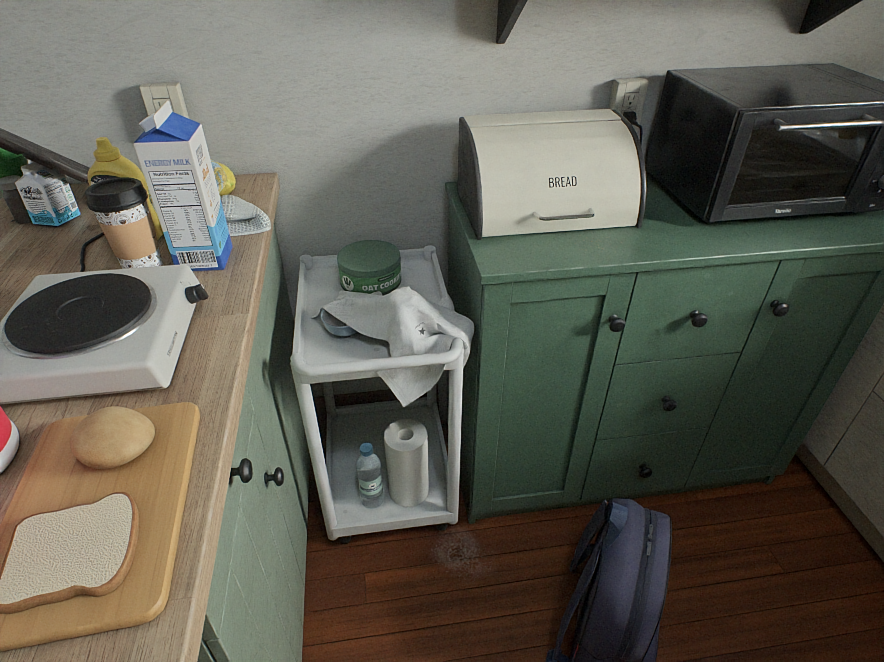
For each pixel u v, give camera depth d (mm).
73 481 624
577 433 1422
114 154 975
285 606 1112
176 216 926
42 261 1019
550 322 1197
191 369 790
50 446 664
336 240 1475
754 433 1546
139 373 722
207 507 614
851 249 1170
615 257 1127
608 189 1179
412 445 1402
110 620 506
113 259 1024
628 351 1272
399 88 1269
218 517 632
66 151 1247
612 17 1244
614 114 1266
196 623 533
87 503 587
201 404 737
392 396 1828
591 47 1276
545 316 1185
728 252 1142
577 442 1444
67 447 662
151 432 656
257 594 898
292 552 1243
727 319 1257
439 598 1461
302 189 1378
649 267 1121
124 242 923
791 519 1643
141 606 516
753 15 1286
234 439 730
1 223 1134
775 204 1199
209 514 608
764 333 1301
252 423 974
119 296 813
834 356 1387
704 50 1317
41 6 1083
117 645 503
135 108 1215
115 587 527
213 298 927
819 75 1253
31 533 560
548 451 1462
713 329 1269
